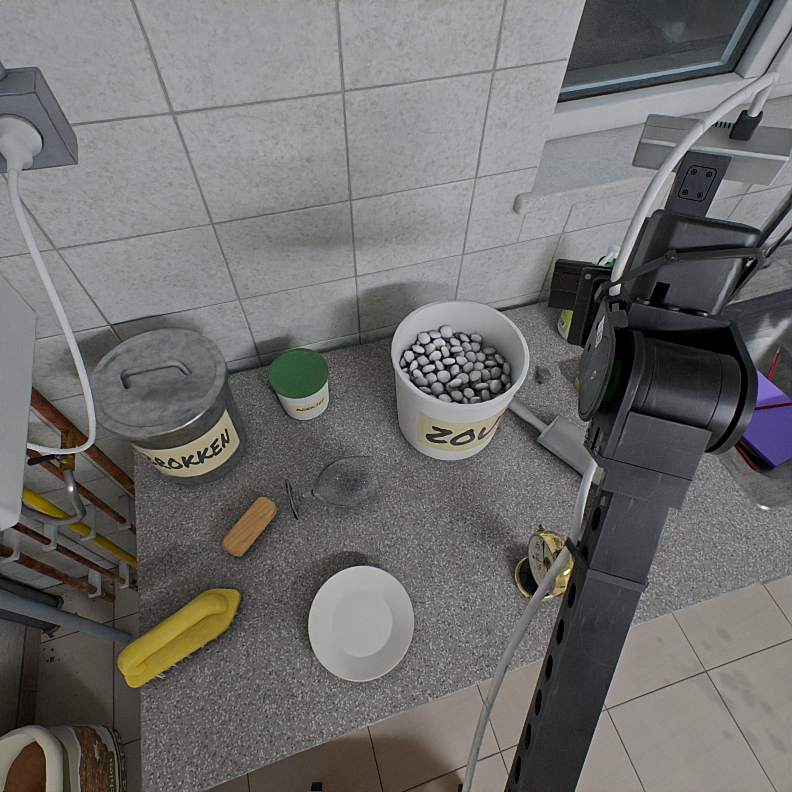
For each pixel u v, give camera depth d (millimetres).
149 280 769
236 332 913
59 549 1216
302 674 700
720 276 304
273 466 865
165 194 669
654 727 1454
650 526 295
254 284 835
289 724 669
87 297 762
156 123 599
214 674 698
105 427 669
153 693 685
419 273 932
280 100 620
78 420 978
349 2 560
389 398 946
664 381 270
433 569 779
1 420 597
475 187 812
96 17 509
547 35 655
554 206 872
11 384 635
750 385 267
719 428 270
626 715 1467
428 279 953
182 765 645
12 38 504
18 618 1401
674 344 286
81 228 674
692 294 312
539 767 333
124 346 737
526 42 653
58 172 611
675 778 1395
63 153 548
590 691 318
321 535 803
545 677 340
